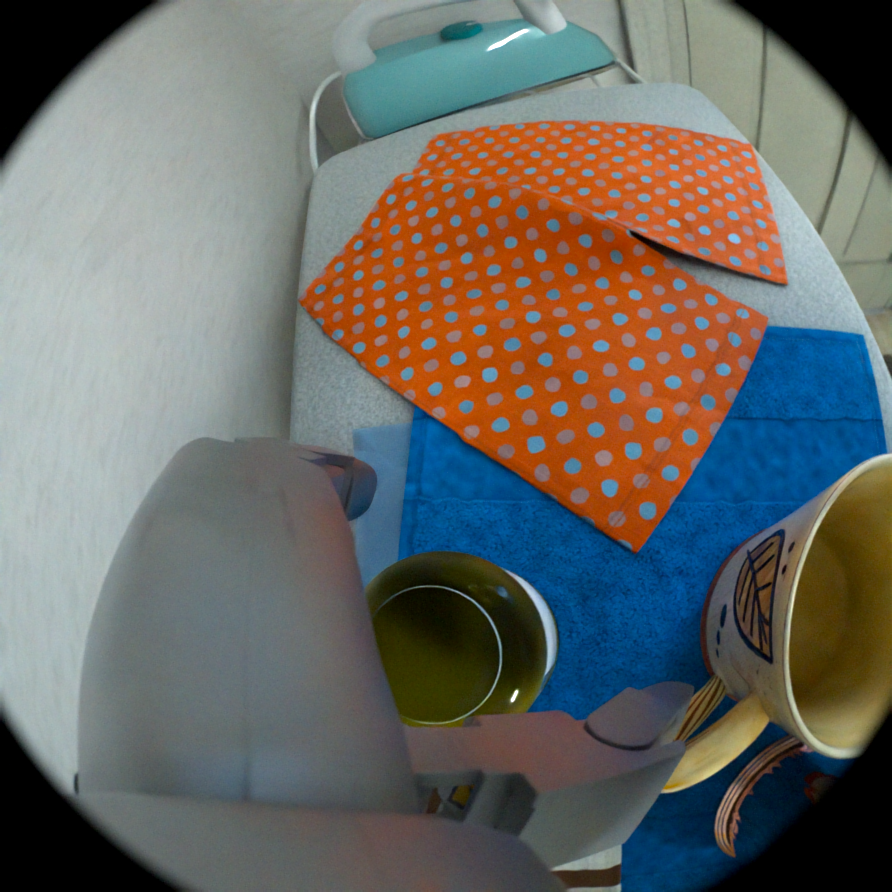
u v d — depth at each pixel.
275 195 0.387
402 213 0.308
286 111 0.425
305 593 0.050
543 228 0.260
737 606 0.130
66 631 0.134
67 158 0.150
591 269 0.257
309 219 0.356
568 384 0.234
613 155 0.285
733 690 0.137
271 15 0.337
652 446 0.212
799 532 0.097
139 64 0.190
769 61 0.368
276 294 0.371
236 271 0.317
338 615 0.051
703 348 0.218
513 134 0.321
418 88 0.346
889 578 0.112
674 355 0.222
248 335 0.323
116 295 0.199
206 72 0.273
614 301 0.245
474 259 0.284
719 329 0.219
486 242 0.281
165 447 0.226
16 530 0.123
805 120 0.451
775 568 0.103
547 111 0.325
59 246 0.156
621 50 0.415
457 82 0.346
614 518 0.207
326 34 0.382
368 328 0.290
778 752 0.133
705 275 0.238
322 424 0.279
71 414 0.164
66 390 0.162
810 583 0.160
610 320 0.240
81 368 0.173
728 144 0.262
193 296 0.266
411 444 0.251
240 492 0.062
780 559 0.103
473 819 0.054
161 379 0.230
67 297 0.164
